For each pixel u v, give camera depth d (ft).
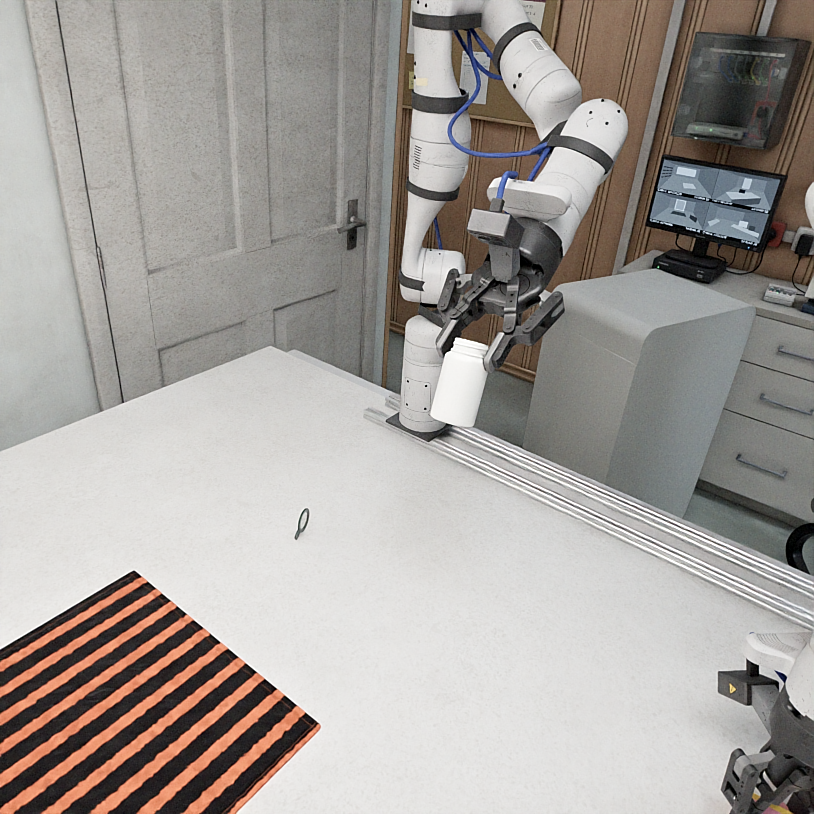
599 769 2.284
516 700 2.504
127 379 5.079
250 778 2.165
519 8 2.767
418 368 3.780
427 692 2.510
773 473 7.673
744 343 6.752
